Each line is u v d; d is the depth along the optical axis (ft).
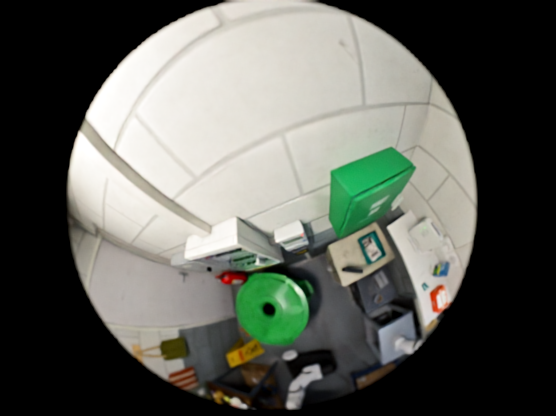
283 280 2.801
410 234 1.172
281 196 1.189
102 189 0.435
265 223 1.542
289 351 2.747
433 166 0.653
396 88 0.339
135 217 0.894
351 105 0.547
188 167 0.720
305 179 1.067
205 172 0.796
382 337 1.031
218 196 1.010
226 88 0.410
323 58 0.308
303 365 1.891
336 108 0.573
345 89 0.457
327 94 0.497
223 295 4.926
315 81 0.432
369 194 0.743
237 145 0.698
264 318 2.278
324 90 0.476
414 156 0.977
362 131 0.718
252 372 1.922
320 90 0.478
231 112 0.525
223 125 0.573
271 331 2.023
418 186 1.077
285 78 0.417
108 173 0.334
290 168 0.939
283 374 1.901
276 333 1.954
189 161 0.683
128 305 0.982
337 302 3.585
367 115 0.598
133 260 1.897
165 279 2.724
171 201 0.878
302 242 1.872
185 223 1.011
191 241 1.357
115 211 0.701
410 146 0.848
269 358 2.707
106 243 1.161
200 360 1.439
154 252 1.800
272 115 0.588
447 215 0.508
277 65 0.352
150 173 0.622
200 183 0.853
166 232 1.283
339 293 3.786
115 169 0.358
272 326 2.110
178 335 1.676
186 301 2.981
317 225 1.987
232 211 1.216
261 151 0.773
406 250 1.144
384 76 0.299
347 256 2.818
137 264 1.978
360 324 2.503
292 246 1.914
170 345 1.116
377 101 0.485
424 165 0.827
